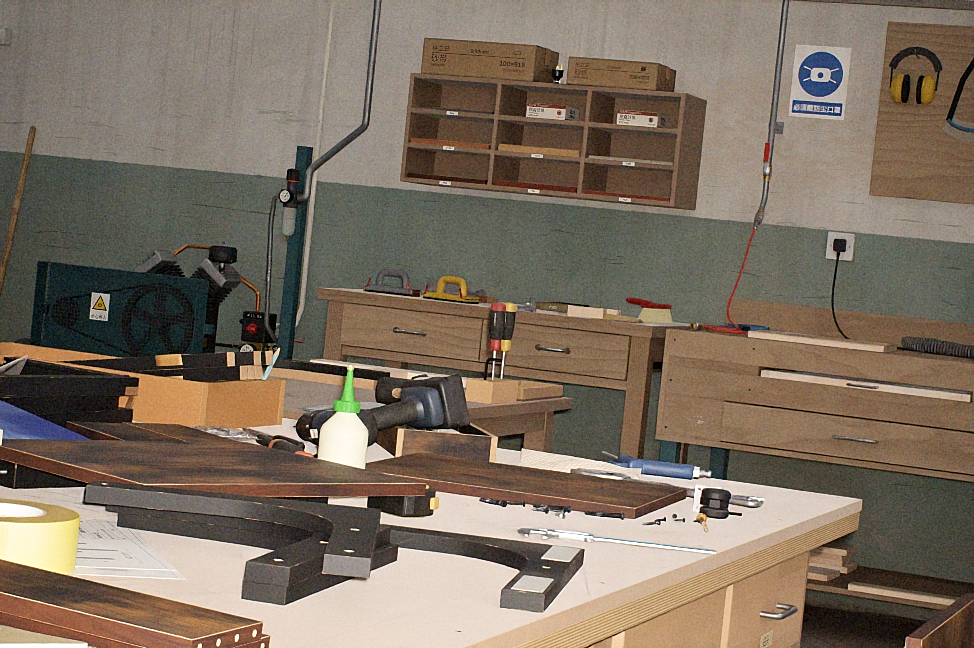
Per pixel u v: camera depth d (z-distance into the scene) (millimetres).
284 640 1784
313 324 7614
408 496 2585
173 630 1620
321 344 7603
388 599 2032
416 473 2969
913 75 6827
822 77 6948
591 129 7010
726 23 7067
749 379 6345
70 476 2382
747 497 3180
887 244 6876
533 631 1994
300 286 7632
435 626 1917
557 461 3288
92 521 2325
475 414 4401
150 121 7851
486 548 2336
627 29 7190
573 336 6645
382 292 6986
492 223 7367
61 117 7988
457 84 7324
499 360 4550
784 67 6997
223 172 7743
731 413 6346
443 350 6802
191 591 1967
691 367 6409
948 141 6788
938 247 6818
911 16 6847
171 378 3406
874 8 6890
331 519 2140
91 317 7308
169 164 7823
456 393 3317
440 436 3300
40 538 1952
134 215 7876
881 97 6864
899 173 6844
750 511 3057
